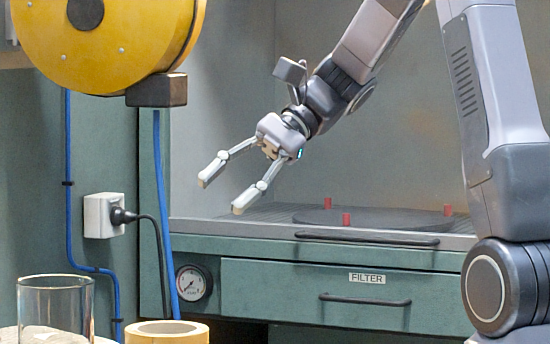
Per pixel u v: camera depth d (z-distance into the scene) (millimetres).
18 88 2657
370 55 1713
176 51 2453
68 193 2788
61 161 2799
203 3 2483
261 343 3664
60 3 2470
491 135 1481
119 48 2436
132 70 2442
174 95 2460
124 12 2426
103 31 2444
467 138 1512
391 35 1685
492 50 1503
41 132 2732
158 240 2861
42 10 2484
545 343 1460
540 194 1476
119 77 2452
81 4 2448
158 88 2449
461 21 1518
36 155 2720
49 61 2491
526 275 1441
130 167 3037
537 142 1487
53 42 2482
